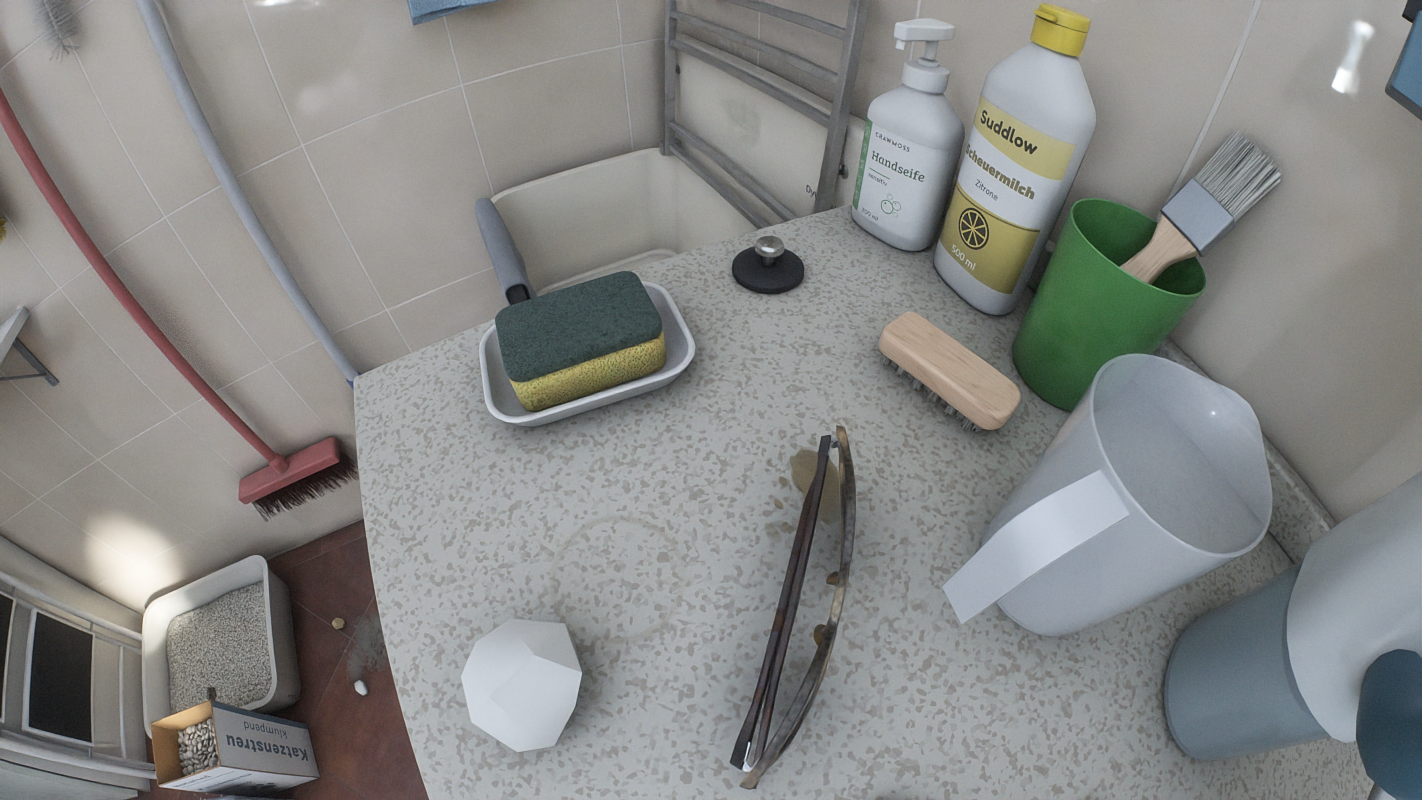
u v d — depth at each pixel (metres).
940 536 0.250
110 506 0.696
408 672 0.206
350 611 1.015
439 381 0.316
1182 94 0.210
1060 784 0.170
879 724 0.196
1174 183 0.242
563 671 0.179
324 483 0.950
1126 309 0.224
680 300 0.358
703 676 0.212
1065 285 0.252
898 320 0.305
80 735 0.492
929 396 0.302
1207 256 0.240
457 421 0.296
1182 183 0.237
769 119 0.568
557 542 0.251
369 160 0.644
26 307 0.394
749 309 0.352
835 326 0.342
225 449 0.814
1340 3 0.099
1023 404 0.301
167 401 0.672
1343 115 0.128
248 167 0.539
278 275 0.636
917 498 0.264
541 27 0.632
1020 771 0.176
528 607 0.230
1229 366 0.250
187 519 0.851
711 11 0.617
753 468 0.277
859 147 0.459
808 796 0.179
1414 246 0.116
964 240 0.333
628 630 0.224
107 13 0.269
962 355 0.288
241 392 0.764
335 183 0.637
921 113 0.311
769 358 0.324
